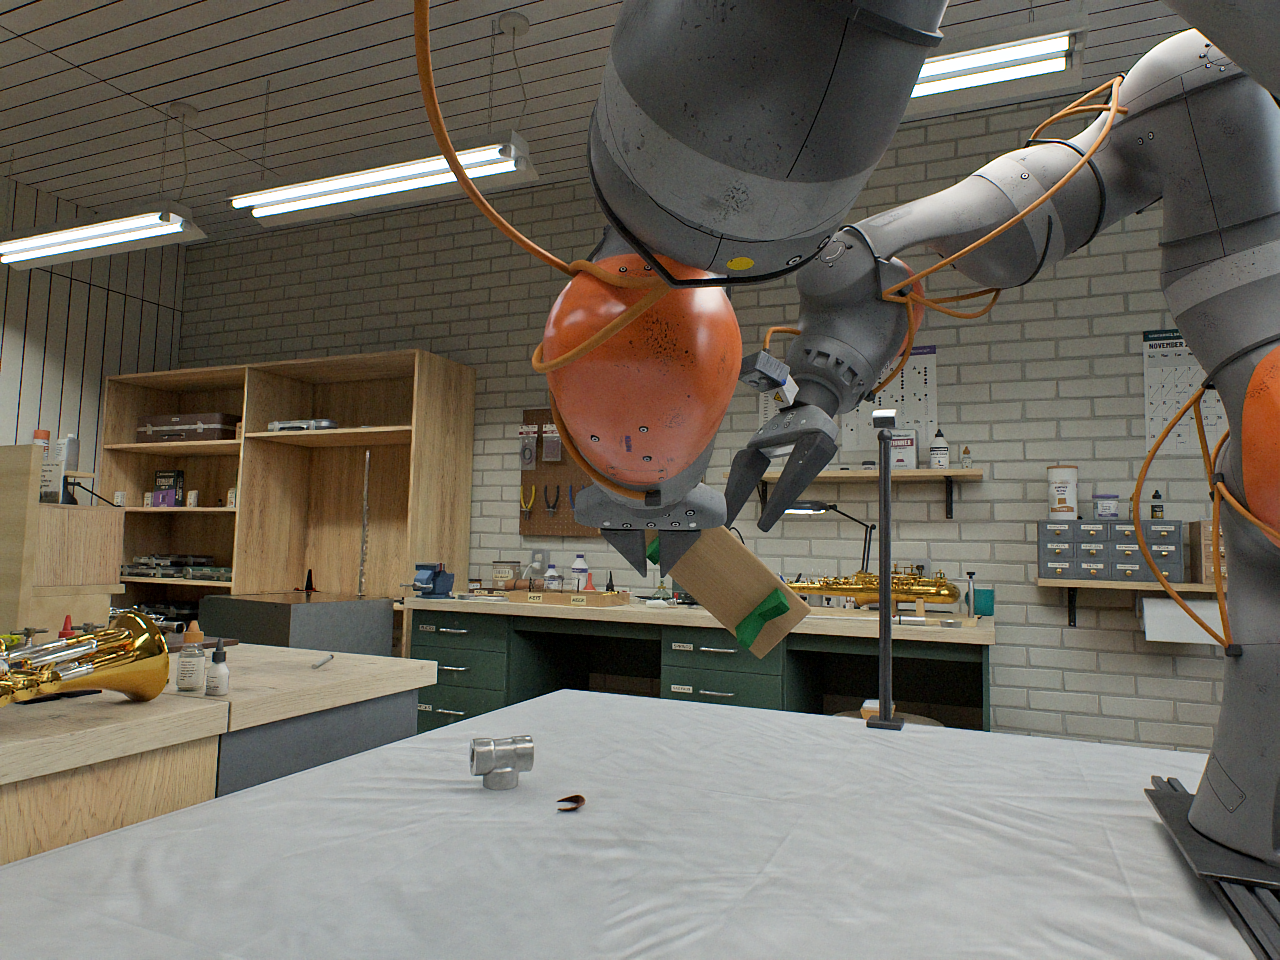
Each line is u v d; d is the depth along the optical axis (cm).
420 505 358.6
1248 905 67.4
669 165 35.0
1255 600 84.4
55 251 357.5
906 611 295.5
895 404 321.8
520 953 62.9
